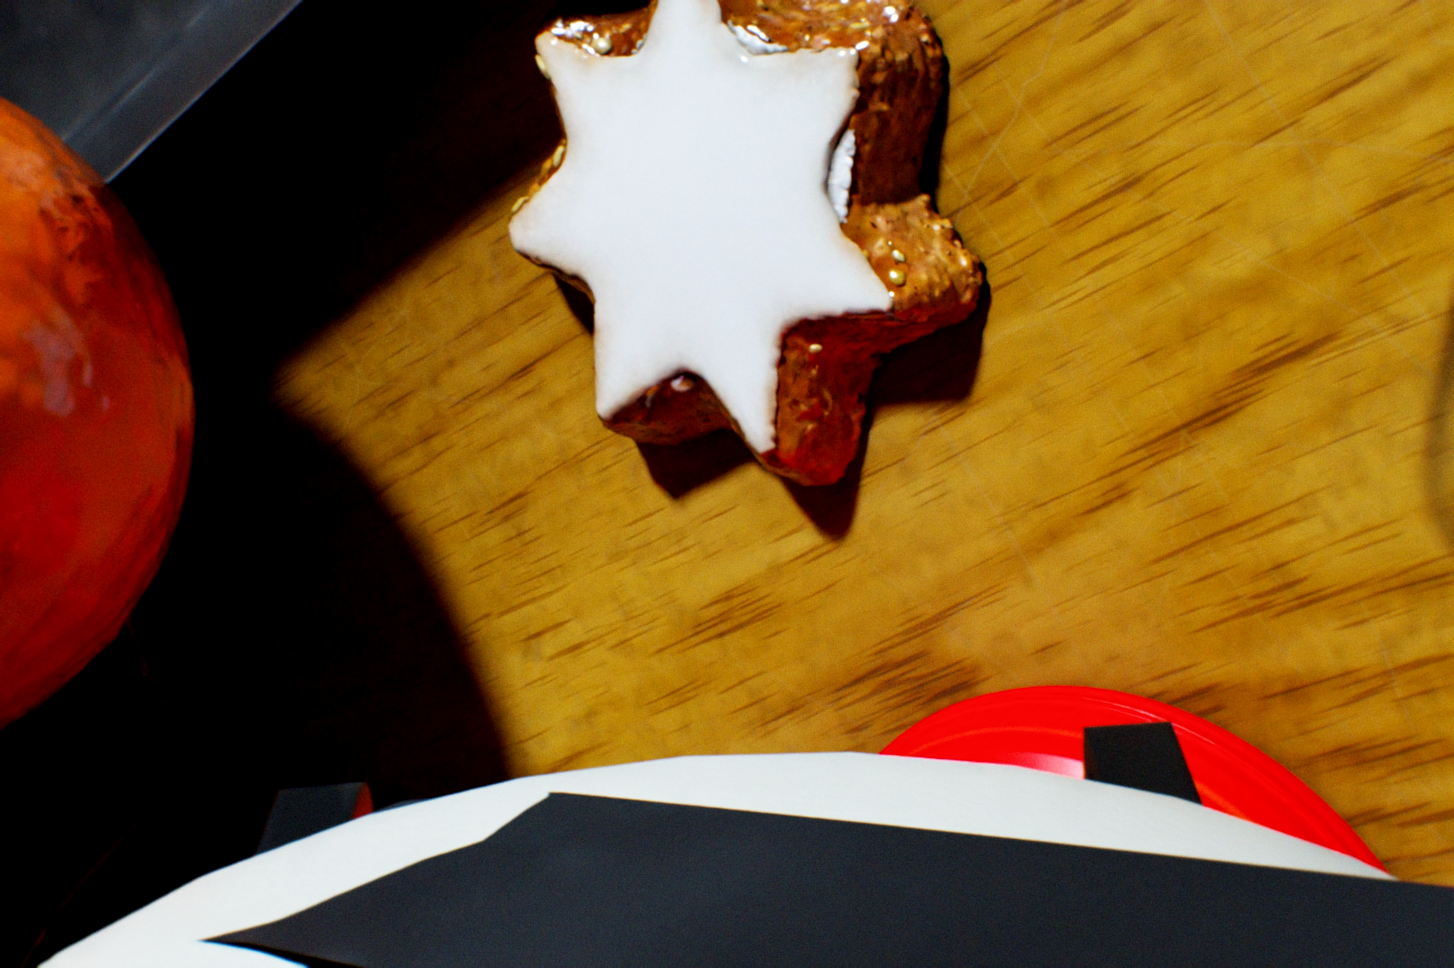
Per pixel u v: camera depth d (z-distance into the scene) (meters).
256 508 0.325
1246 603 0.241
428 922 0.074
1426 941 0.053
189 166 0.321
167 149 0.293
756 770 0.084
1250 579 0.240
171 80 0.287
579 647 0.295
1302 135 0.229
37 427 0.252
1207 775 0.238
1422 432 0.227
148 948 0.081
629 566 0.288
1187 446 0.241
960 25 0.248
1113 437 0.246
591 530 0.290
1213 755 0.240
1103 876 0.062
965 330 0.254
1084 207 0.243
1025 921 0.060
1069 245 0.245
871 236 0.250
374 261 0.304
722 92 0.255
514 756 0.305
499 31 0.285
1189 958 0.055
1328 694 0.237
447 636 0.308
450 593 0.307
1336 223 0.228
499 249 0.291
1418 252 0.224
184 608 0.338
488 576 0.302
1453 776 0.231
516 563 0.299
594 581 0.292
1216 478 0.240
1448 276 0.223
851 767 0.084
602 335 0.271
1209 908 0.058
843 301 0.251
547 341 0.289
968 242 0.252
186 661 0.340
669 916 0.068
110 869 0.358
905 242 0.250
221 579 0.332
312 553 0.320
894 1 0.250
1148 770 0.112
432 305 0.299
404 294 0.302
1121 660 0.250
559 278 0.286
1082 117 0.242
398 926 0.074
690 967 0.063
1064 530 0.251
